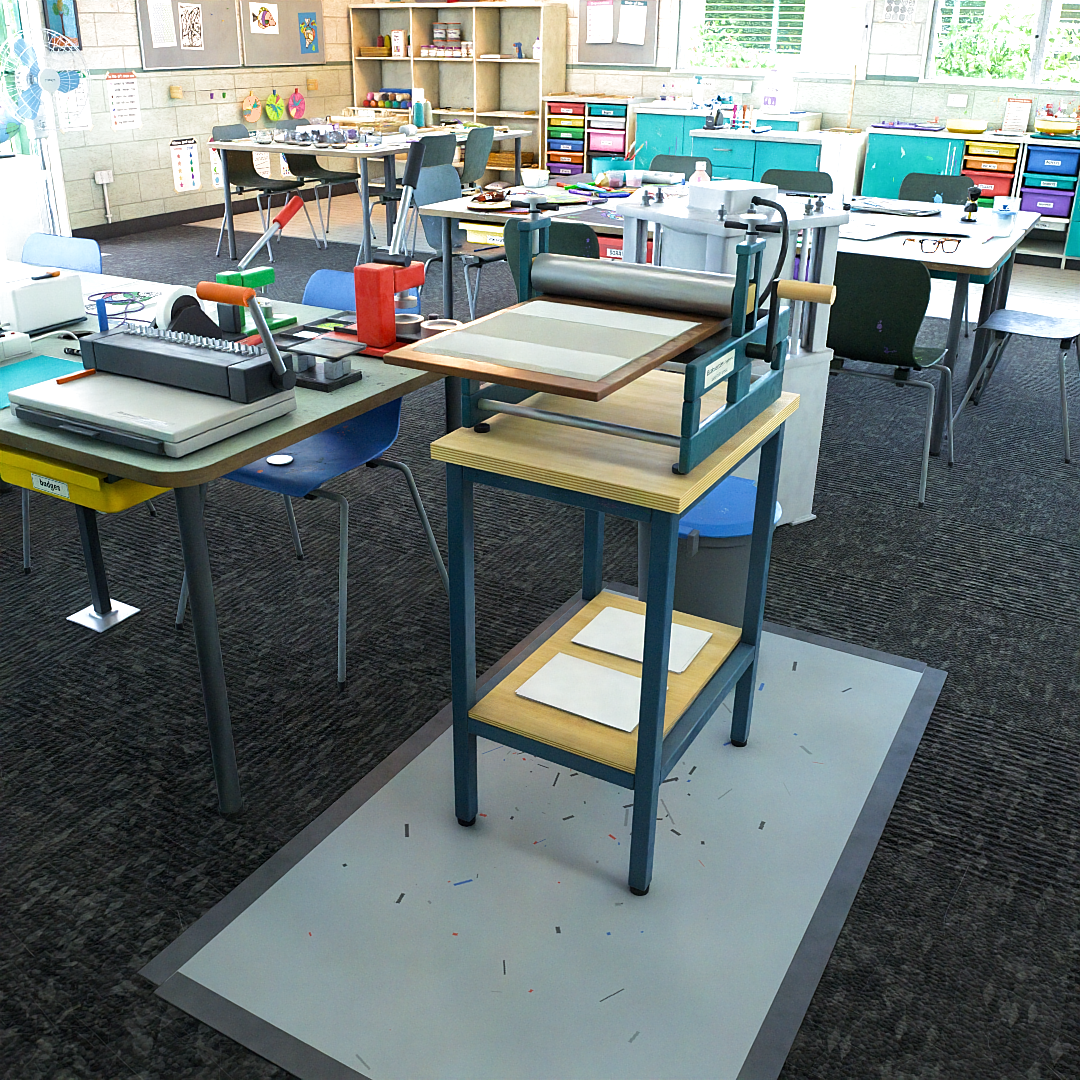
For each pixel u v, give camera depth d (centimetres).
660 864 177.3
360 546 286.4
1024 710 219.2
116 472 155.7
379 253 204.8
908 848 181.3
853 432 373.9
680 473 145.9
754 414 164.2
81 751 203.1
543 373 127.1
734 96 771.5
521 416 156.6
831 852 180.1
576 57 819.3
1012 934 163.4
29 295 214.5
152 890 170.2
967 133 655.7
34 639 240.4
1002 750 206.7
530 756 203.7
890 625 250.9
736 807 190.7
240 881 172.6
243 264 217.7
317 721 213.5
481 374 127.6
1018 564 280.9
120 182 712.5
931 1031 147.0
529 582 268.8
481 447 154.6
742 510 214.4
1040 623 252.3
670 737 170.8
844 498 320.0
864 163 717.2
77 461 159.6
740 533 207.8
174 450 153.6
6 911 165.2
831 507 313.8
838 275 301.3
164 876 173.2
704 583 213.5
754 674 200.9
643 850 166.5
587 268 159.7
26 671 228.2
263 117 811.5
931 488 328.1
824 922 165.5
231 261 641.6
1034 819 188.1
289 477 218.2
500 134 672.5
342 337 210.6
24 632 243.1
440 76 881.5
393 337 205.2
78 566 273.7
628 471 146.8
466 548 163.0
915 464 346.5
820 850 180.5
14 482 175.3
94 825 184.0
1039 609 258.6
